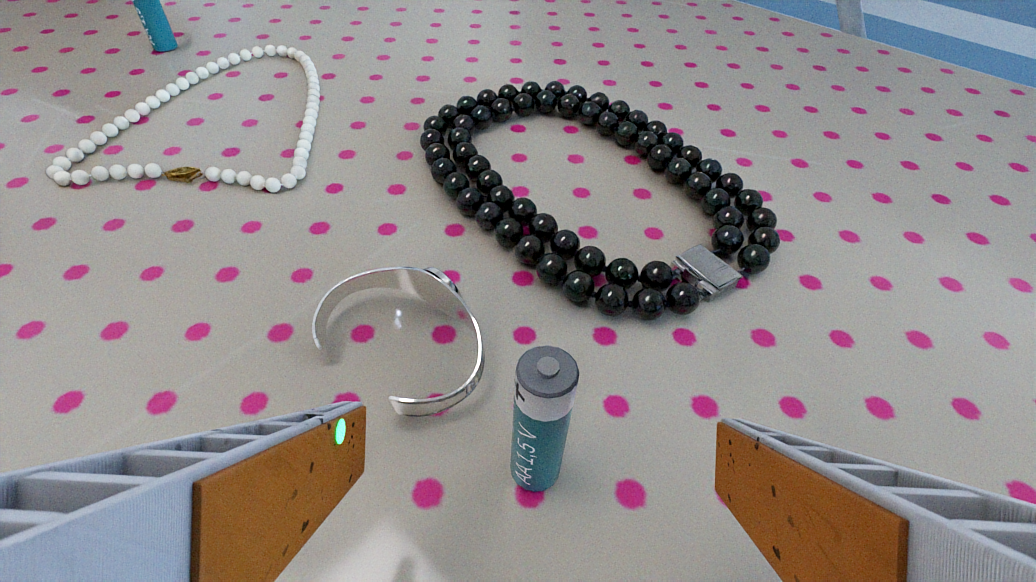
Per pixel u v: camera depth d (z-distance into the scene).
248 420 0.163
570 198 0.245
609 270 0.200
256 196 0.240
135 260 0.210
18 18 0.371
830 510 0.065
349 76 0.324
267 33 0.365
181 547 0.055
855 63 0.357
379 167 0.258
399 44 0.358
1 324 0.186
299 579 0.133
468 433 0.162
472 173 0.244
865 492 0.060
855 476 0.065
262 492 0.070
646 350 0.186
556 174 0.258
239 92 0.306
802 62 0.356
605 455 0.158
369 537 0.141
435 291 0.183
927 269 0.219
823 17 1.405
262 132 0.277
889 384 0.179
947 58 1.268
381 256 0.215
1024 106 0.321
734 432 0.098
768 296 0.206
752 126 0.295
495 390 0.173
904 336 0.193
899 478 0.070
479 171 0.243
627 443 0.161
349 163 0.260
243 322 0.190
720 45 0.372
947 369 0.184
